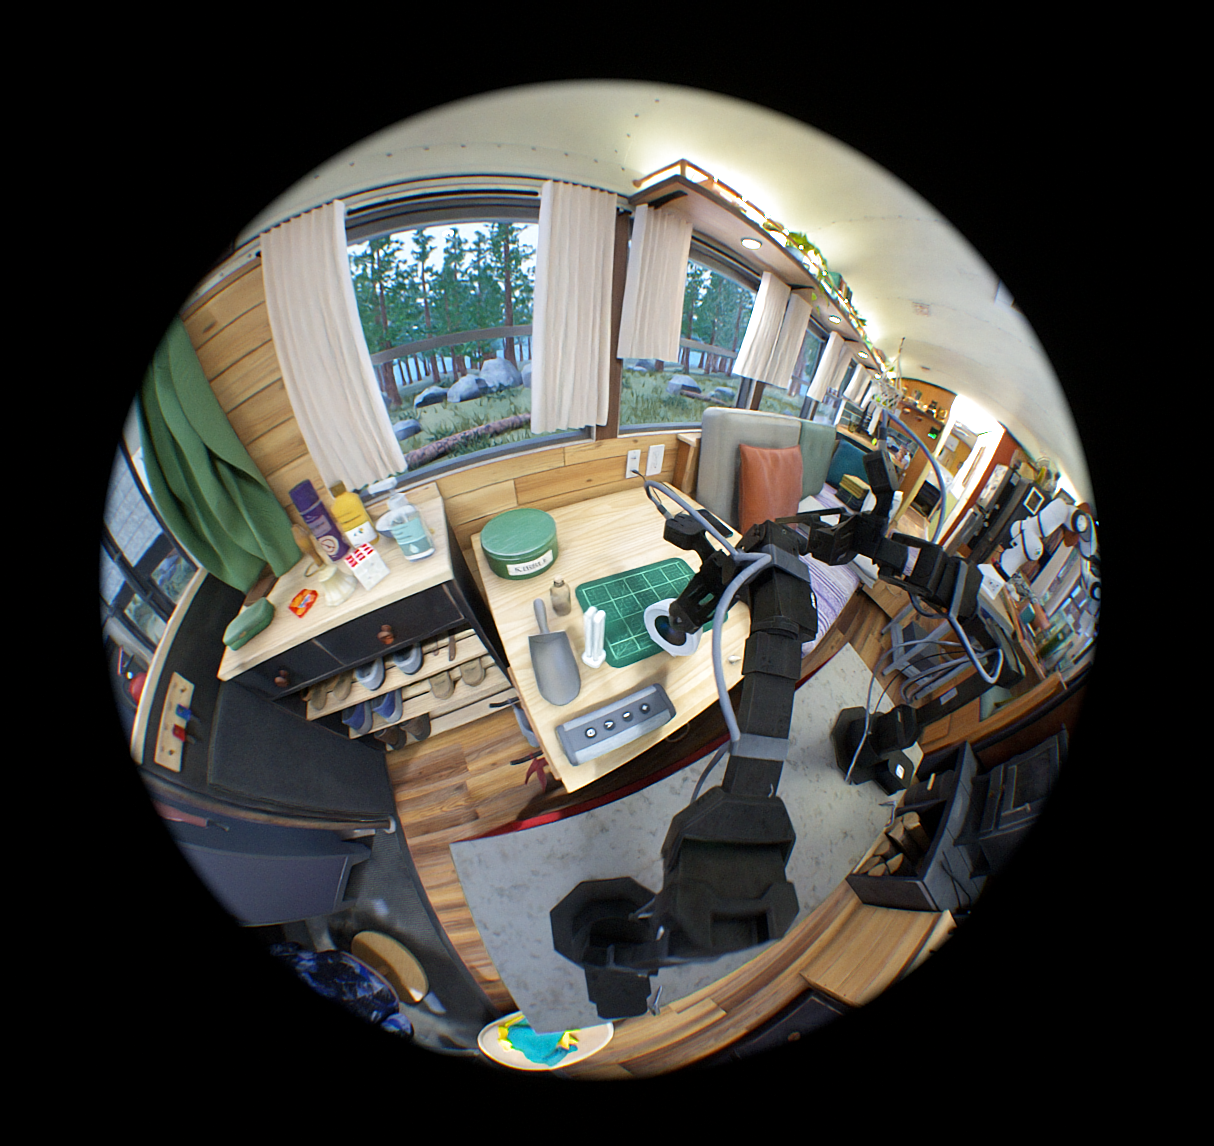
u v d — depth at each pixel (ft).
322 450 1.120
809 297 1.634
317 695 1.476
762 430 2.486
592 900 0.819
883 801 0.925
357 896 0.931
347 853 1.130
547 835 1.110
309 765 1.183
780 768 0.470
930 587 0.454
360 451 1.308
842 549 0.740
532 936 0.629
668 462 3.036
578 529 2.443
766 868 0.327
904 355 2.721
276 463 0.944
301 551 1.365
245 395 0.503
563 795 2.398
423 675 1.862
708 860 0.374
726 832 0.403
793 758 1.361
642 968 0.299
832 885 0.623
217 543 0.630
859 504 4.122
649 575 2.042
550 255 0.960
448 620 1.630
